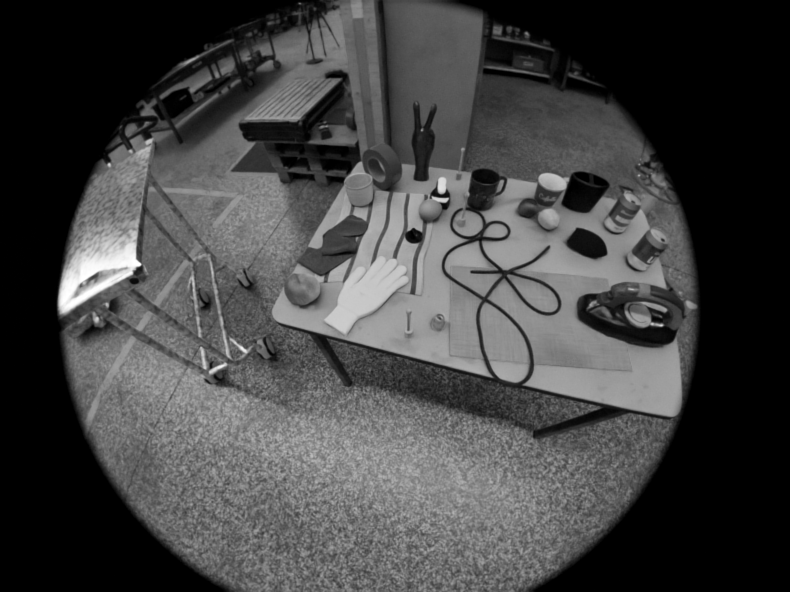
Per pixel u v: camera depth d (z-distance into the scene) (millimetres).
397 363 1367
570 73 2761
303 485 1122
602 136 2338
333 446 1196
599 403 521
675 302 472
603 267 684
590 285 655
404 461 1145
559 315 621
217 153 2615
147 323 1612
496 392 1259
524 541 948
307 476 1140
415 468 1128
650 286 490
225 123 2997
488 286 676
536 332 605
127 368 1461
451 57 1147
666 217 1752
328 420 1255
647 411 496
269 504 1089
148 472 1165
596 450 1085
